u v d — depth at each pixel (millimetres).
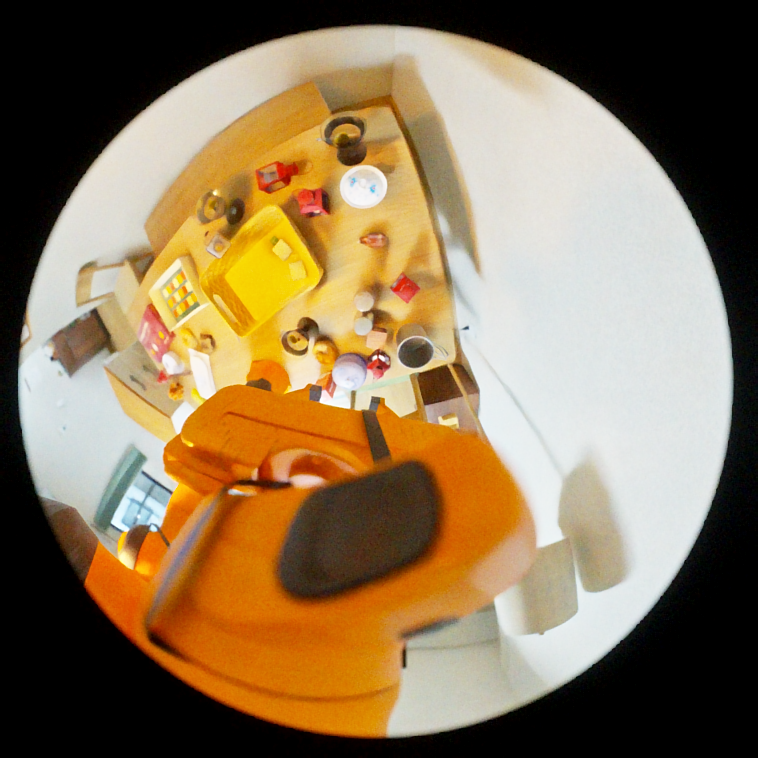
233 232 379
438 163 501
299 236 365
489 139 216
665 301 71
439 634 1200
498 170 270
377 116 211
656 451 104
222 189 294
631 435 163
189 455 80
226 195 308
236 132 287
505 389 731
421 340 590
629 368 164
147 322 486
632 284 119
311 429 113
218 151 325
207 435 83
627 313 146
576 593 151
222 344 604
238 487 87
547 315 362
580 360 287
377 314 544
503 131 165
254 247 412
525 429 604
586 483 280
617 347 183
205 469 77
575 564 244
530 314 433
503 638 574
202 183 403
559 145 93
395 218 383
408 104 340
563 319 310
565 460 371
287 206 356
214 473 78
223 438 86
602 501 216
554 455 425
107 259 382
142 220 420
